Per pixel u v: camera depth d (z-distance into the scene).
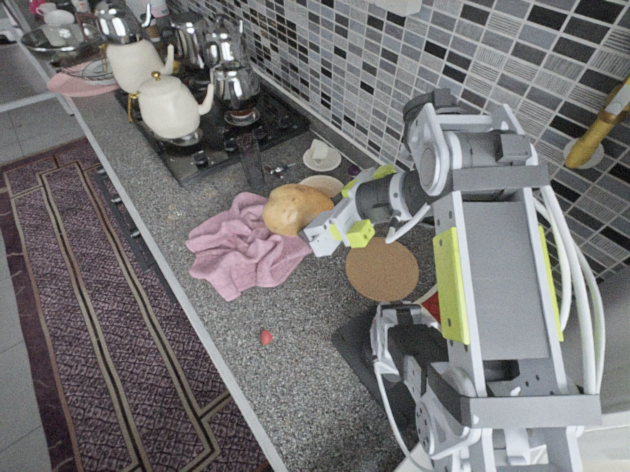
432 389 0.257
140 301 1.622
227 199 0.876
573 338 0.462
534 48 0.482
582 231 0.563
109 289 1.659
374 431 0.546
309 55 0.925
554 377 0.210
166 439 1.262
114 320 1.557
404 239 0.807
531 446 0.244
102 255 1.787
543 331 0.217
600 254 0.558
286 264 0.746
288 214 0.423
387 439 0.539
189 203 0.863
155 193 0.883
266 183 0.920
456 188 0.230
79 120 1.087
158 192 0.885
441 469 0.265
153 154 0.986
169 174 0.932
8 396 1.344
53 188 2.100
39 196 2.052
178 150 0.940
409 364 0.353
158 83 0.833
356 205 0.388
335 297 0.701
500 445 0.244
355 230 0.363
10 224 1.905
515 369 0.274
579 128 0.488
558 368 0.209
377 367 0.497
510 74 0.527
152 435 1.269
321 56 0.885
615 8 0.395
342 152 1.010
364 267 0.743
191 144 0.959
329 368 0.608
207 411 1.326
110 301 1.618
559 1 0.433
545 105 0.509
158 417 1.308
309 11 0.832
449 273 0.231
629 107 0.387
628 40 0.400
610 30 0.408
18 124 2.536
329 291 0.710
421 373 0.309
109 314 1.575
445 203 0.248
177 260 0.749
